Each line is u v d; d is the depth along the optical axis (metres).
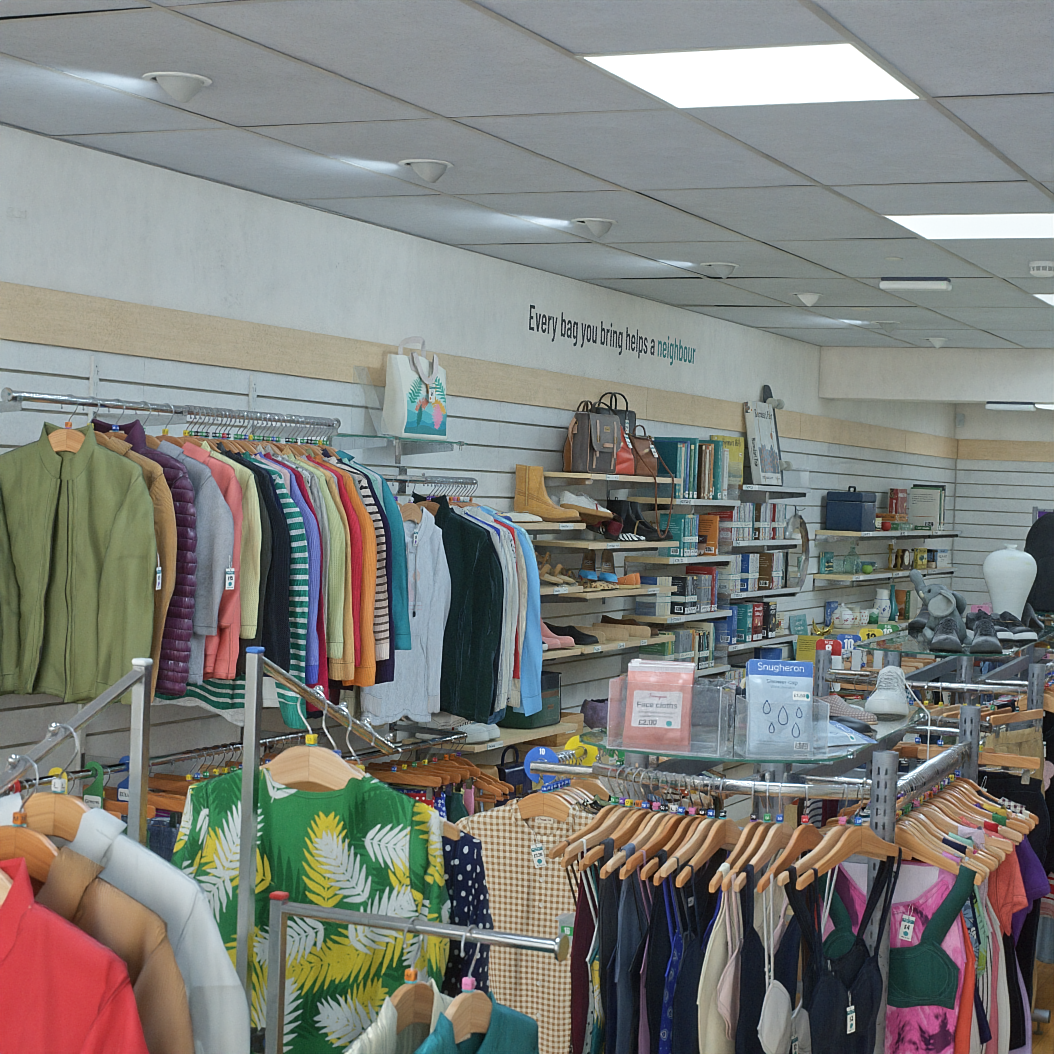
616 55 4.198
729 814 10.904
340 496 5.974
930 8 3.702
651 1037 4.230
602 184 6.022
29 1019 2.402
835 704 5.170
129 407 5.369
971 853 4.674
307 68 4.475
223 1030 2.469
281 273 6.639
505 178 5.974
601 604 9.164
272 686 5.710
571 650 8.121
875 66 4.205
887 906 4.395
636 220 6.780
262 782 3.172
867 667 8.109
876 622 12.671
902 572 13.043
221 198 6.303
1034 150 5.123
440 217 6.930
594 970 4.308
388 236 7.276
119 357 5.836
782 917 4.401
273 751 6.085
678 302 9.754
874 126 4.900
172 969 2.410
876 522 12.549
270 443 6.010
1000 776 5.757
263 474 5.588
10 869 2.429
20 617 5.212
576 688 8.948
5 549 5.210
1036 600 10.205
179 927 2.496
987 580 8.378
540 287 8.468
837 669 7.398
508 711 7.965
